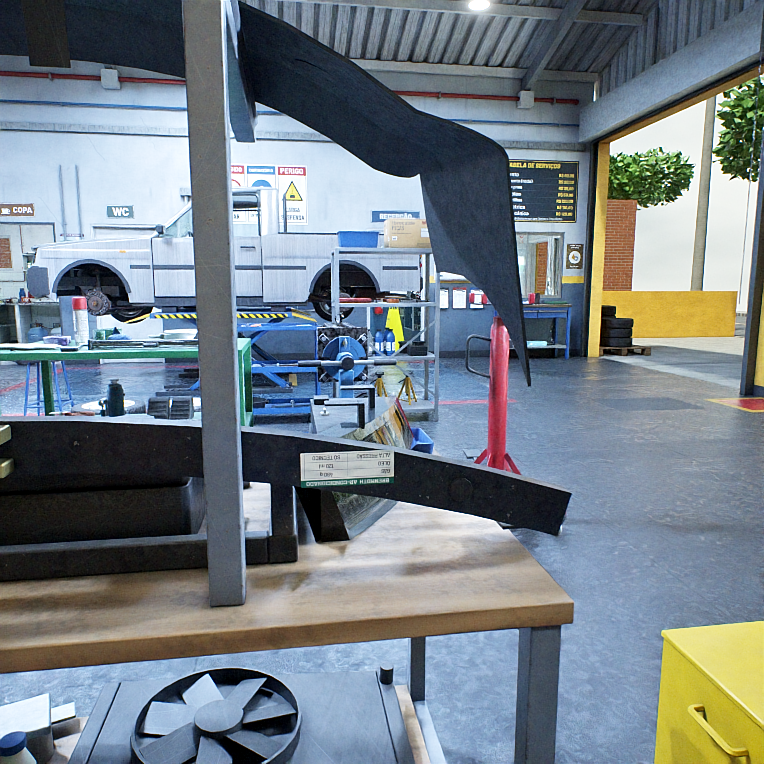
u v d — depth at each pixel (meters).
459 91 9.641
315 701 1.387
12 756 1.123
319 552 0.860
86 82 8.822
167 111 9.042
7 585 0.764
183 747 1.206
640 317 14.251
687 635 1.334
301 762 1.206
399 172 1.291
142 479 0.822
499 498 0.822
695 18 7.635
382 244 6.865
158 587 0.759
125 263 6.488
